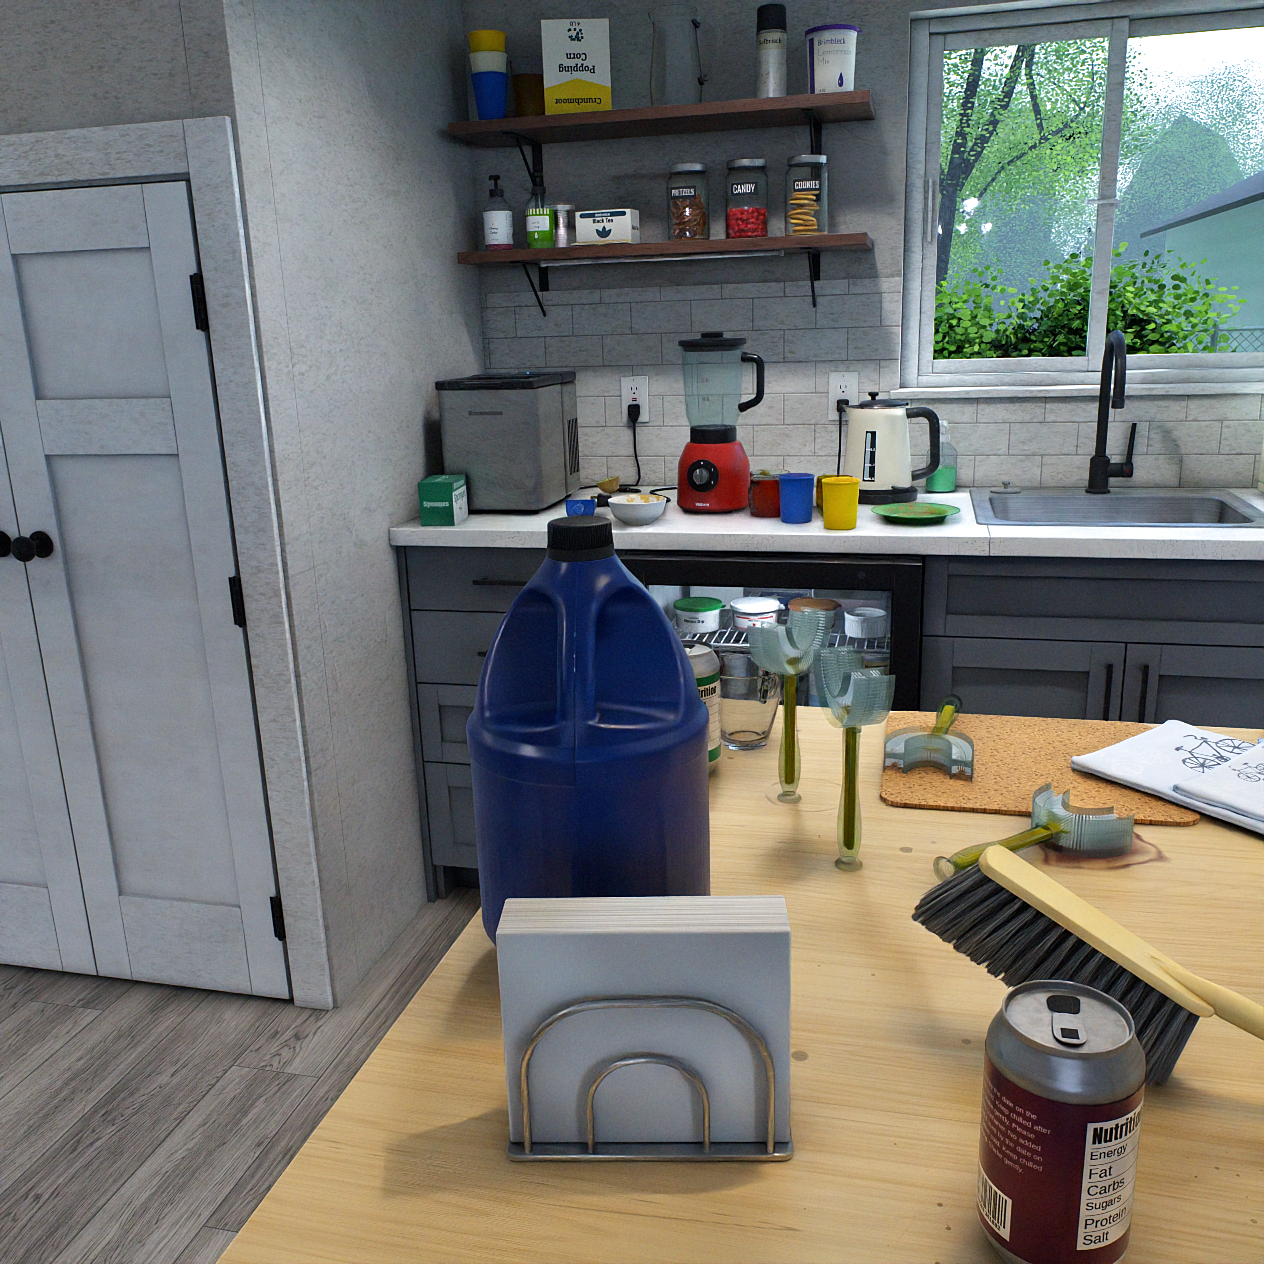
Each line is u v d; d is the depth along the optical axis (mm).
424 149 2574
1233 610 2125
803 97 2402
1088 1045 484
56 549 2176
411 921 2645
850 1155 592
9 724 2331
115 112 1926
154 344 2021
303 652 2140
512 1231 550
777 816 992
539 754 674
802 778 1071
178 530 2111
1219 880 858
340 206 2217
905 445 2547
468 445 2546
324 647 2215
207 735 2218
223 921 2319
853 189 2647
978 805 990
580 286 2860
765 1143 597
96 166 1944
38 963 2475
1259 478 2506
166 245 1955
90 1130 1987
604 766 670
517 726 685
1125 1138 483
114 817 2329
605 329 2866
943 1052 671
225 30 1843
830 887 867
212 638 2144
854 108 2442
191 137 1889
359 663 2357
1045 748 1111
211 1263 1695
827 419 2792
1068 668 2219
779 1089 588
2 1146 1955
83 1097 2073
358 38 2263
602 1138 600
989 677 2269
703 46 2644
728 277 2768
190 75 1877
